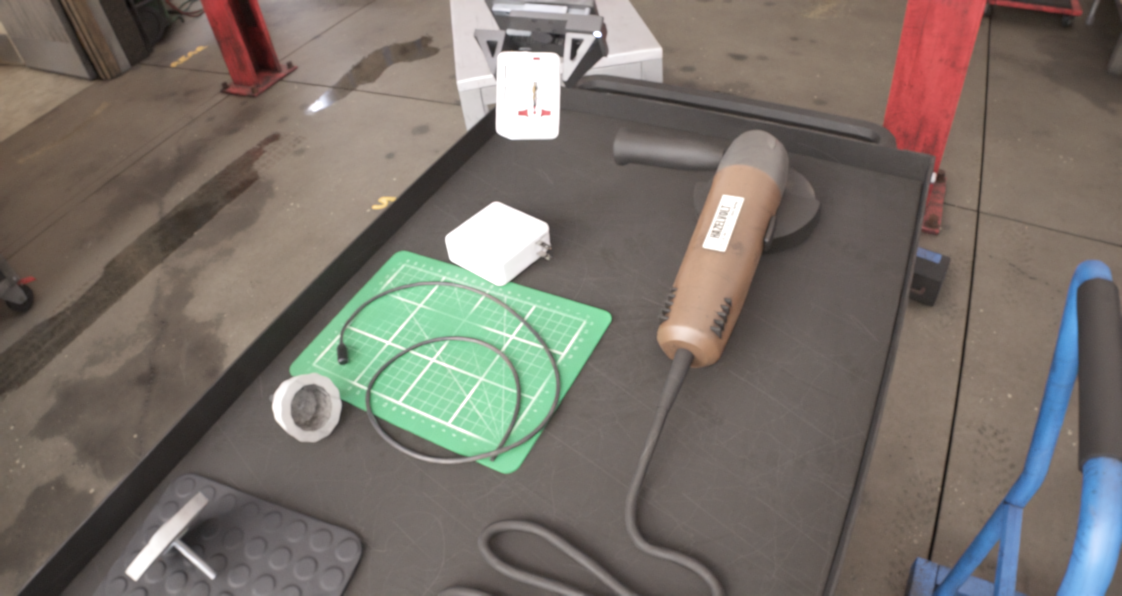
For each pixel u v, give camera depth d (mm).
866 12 2976
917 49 1608
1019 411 1424
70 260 2344
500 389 555
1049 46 2602
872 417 494
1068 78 2405
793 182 660
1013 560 672
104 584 461
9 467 1672
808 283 598
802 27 2912
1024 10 2871
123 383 1850
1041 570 1171
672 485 477
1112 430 371
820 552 425
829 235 639
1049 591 1141
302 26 3689
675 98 848
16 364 1971
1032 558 1190
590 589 431
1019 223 1856
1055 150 2085
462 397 554
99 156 2925
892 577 1217
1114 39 2602
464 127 2589
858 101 2419
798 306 580
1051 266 1720
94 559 482
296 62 3312
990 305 1654
